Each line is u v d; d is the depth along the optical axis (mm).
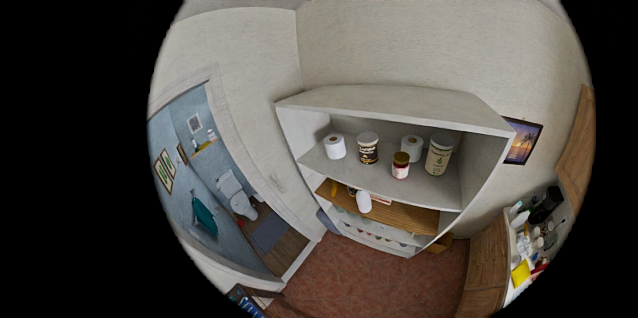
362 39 608
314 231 1159
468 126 237
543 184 376
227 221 785
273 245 990
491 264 359
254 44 486
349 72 729
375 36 577
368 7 509
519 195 537
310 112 742
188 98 553
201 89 763
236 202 1070
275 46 626
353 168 617
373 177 560
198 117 752
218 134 1150
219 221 579
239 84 473
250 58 494
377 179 549
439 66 527
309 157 697
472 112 292
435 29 453
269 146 722
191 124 631
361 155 620
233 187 1242
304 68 851
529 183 464
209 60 257
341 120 895
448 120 257
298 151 685
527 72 308
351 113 348
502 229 529
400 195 464
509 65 356
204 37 171
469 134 484
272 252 890
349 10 548
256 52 518
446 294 428
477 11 318
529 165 443
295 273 725
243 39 407
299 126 677
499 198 642
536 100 322
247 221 1177
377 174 575
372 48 613
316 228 1195
